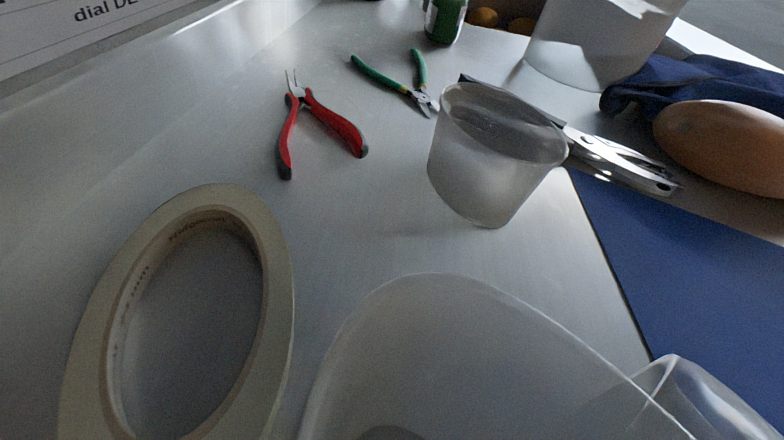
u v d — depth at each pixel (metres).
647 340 0.126
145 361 0.122
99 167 0.199
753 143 0.170
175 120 0.257
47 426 0.107
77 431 0.094
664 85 0.249
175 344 0.127
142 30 0.231
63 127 0.172
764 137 0.169
